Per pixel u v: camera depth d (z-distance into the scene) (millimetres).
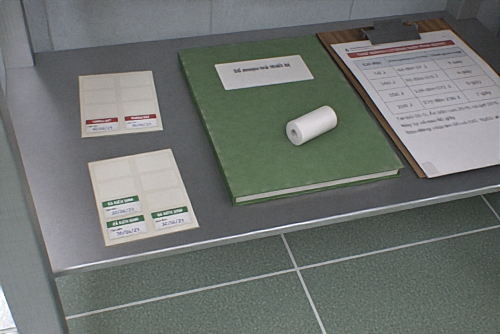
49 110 771
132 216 652
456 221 1090
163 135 751
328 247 1028
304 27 957
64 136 738
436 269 1010
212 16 976
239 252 1008
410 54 913
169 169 708
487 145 773
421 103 827
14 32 795
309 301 949
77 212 652
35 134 737
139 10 931
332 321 925
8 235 482
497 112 825
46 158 709
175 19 960
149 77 834
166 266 978
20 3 771
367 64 886
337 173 699
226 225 653
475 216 1102
